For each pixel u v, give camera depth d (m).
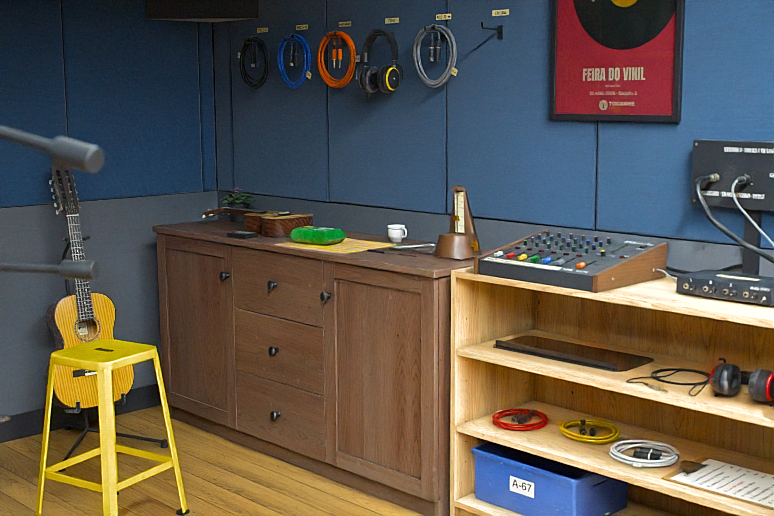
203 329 4.097
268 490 3.581
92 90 4.190
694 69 2.956
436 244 3.624
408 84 3.753
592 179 3.240
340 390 3.550
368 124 3.922
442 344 3.223
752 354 2.905
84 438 4.128
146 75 4.351
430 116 3.694
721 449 2.991
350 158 4.013
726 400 2.640
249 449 3.993
